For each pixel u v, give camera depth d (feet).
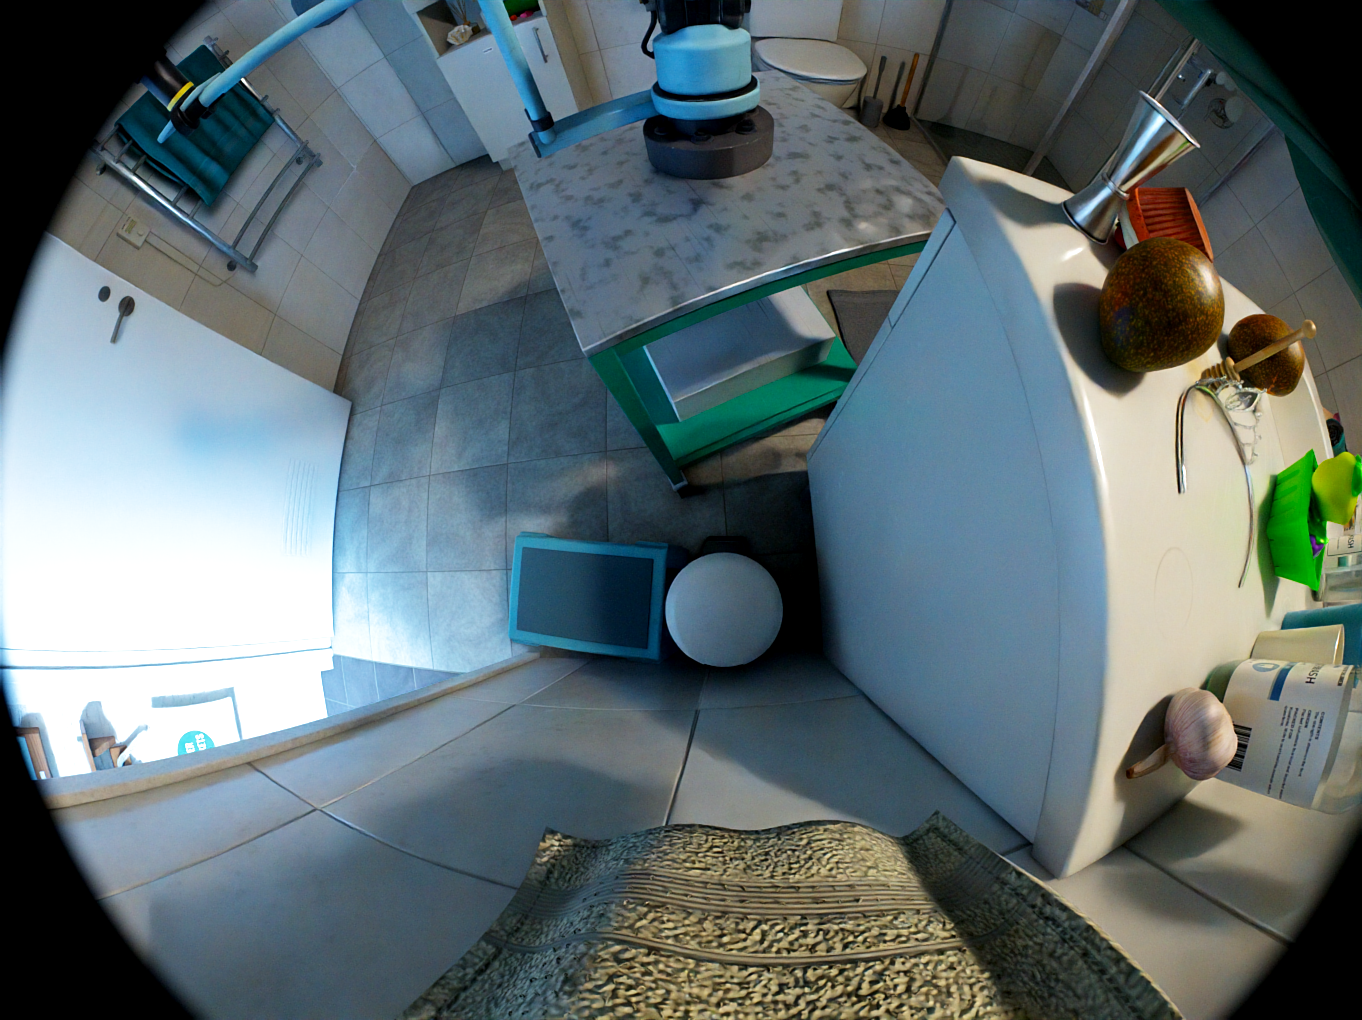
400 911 0.372
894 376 1.214
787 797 0.958
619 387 1.408
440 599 3.326
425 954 0.293
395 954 0.262
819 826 0.423
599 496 3.367
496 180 4.172
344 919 0.281
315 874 0.352
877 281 3.531
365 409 3.710
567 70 2.762
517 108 3.095
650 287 1.129
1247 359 0.311
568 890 0.345
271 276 2.359
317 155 2.089
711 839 0.422
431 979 0.243
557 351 3.599
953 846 0.347
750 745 1.359
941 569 1.020
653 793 1.027
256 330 2.366
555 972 0.181
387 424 3.645
